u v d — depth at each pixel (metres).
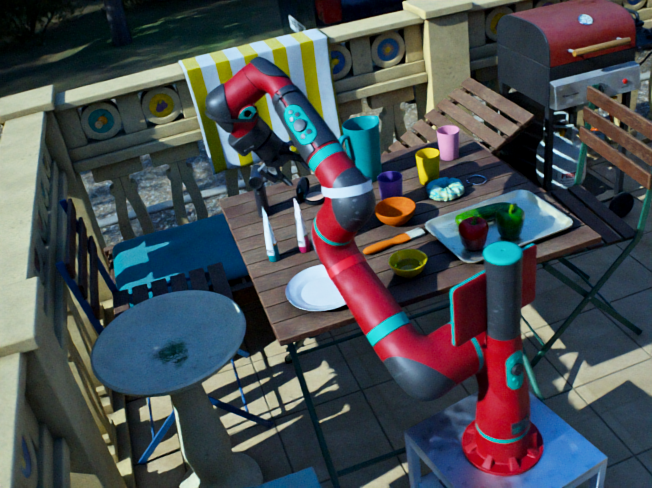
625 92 2.933
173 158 3.063
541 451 1.758
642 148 2.196
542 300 2.833
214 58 2.925
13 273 1.678
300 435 2.411
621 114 2.284
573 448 1.762
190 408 1.979
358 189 1.549
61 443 1.548
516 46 2.930
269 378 2.674
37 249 2.058
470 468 1.760
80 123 2.853
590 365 2.490
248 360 2.779
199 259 2.787
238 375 2.713
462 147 2.438
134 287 2.473
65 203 2.255
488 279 1.497
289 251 2.029
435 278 1.821
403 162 2.402
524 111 2.787
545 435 1.812
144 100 2.891
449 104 3.143
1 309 1.495
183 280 2.467
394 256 1.860
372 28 3.007
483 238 1.856
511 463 1.728
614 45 2.713
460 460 1.785
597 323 2.670
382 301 1.625
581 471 1.700
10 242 1.816
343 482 2.218
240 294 2.670
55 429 1.554
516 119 2.789
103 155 2.923
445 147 2.336
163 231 3.019
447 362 1.579
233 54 2.934
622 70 2.815
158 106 2.928
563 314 2.743
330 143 1.595
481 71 3.335
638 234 2.303
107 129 2.906
